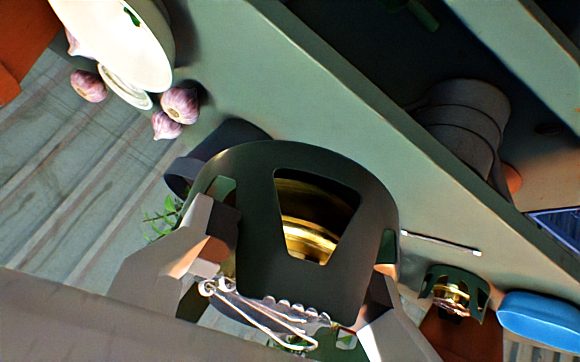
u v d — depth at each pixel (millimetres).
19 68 450
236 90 437
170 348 55
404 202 465
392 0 563
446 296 550
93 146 681
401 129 357
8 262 582
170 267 79
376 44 673
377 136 377
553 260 416
